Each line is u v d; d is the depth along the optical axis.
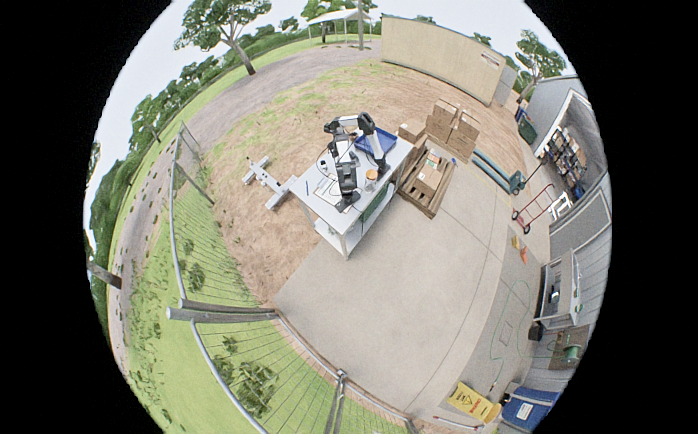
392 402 1.035
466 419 0.631
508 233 1.742
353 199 1.106
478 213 1.947
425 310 1.488
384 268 1.737
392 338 1.396
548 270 1.104
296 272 1.766
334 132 1.038
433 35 3.268
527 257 1.497
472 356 1.116
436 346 1.284
